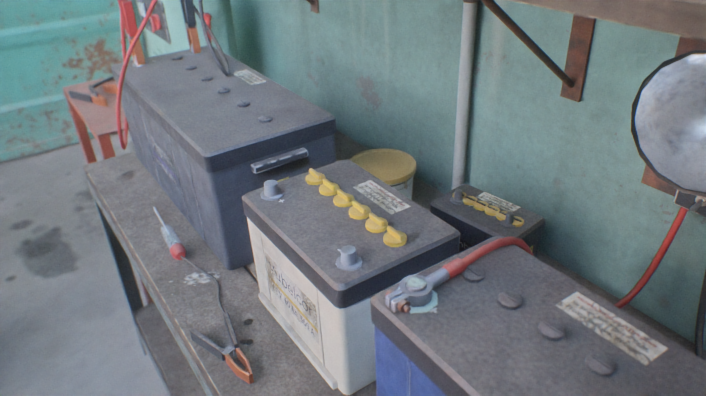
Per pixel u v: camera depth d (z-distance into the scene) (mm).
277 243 685
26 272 1812
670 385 426
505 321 489
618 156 751
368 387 683
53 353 1507
